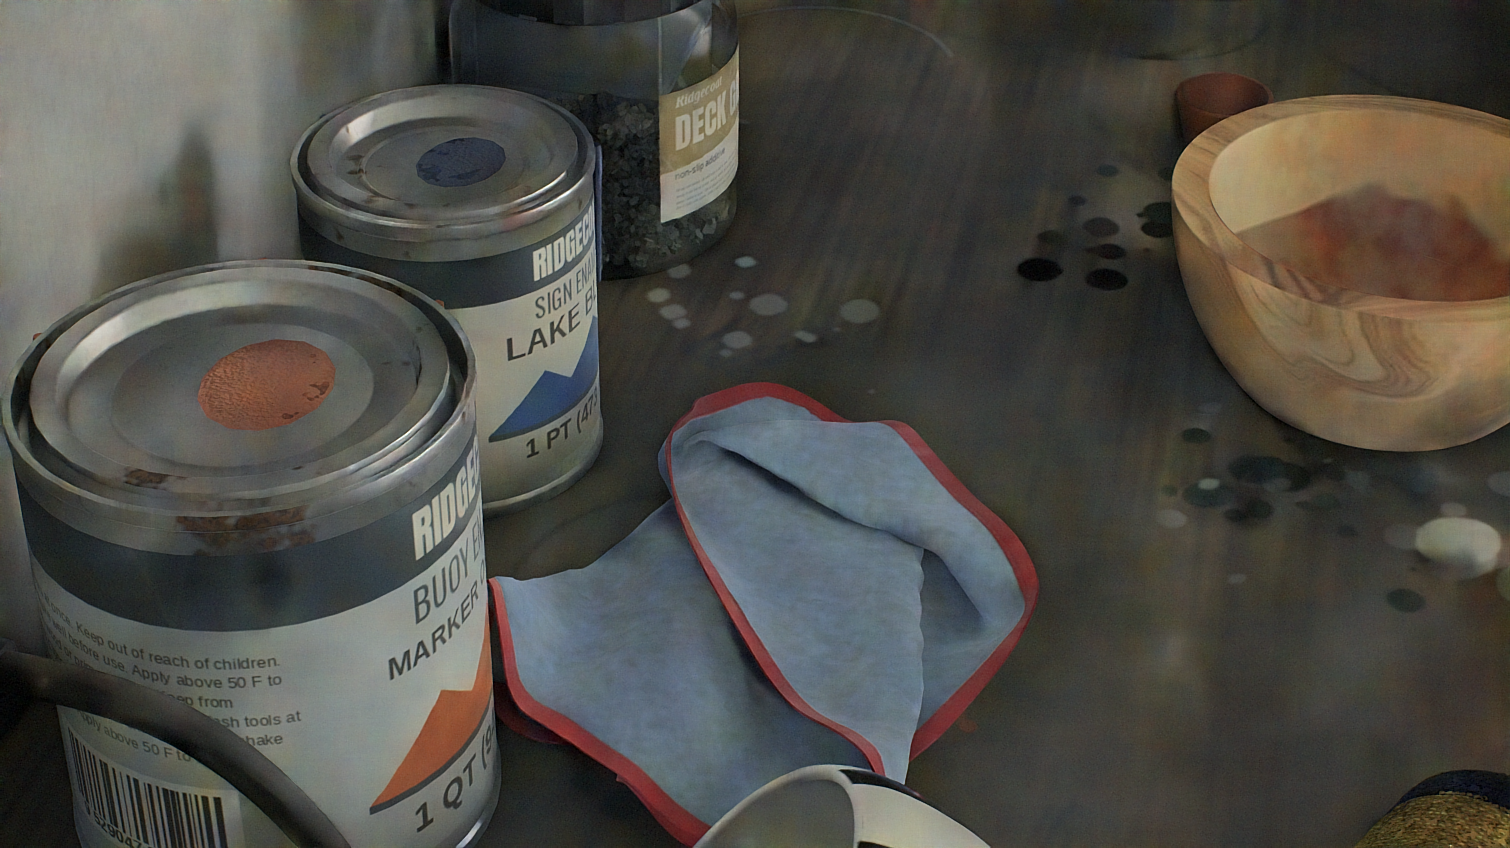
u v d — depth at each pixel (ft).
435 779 2.093
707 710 2.264
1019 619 2.361
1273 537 2.539
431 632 2.019
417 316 2.075
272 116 2.760
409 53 3.169
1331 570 2.496
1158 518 2.563
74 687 1.423
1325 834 2.197
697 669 2.289
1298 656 2.390
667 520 2.500
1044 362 2.791
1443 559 2.509
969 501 2.480
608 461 2.635
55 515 1.923
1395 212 2.858
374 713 2.009
